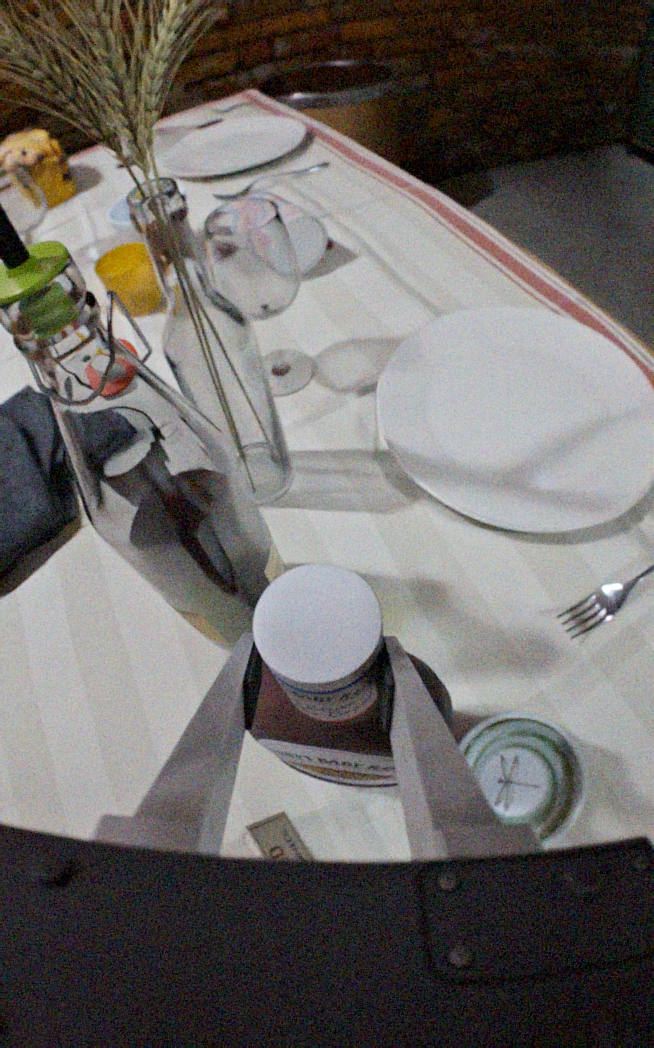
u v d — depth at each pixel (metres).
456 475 0.441
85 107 0.196
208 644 0.417
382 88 1.212
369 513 0.450
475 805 0.098
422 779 0.107
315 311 0.584
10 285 0.150
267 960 0.053
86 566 0.468
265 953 0.054
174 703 0.397
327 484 0.470
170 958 0.052
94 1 1.015
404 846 0.325
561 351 0.493
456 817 0.095
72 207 0.852
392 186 0.701
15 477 0.470
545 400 0.470
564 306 0.532
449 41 1.503
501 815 0.317
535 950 0.052
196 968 0.051
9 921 0.054
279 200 0.579
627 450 0.426
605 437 0.442
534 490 0.428
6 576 0.478
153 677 0.410
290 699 0.206
